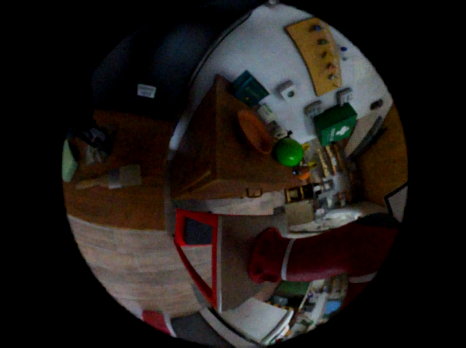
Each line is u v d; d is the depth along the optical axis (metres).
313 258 0.111
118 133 0.114
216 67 0.219
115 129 0.103
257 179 0.189
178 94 0.156
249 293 0.140
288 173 0.360
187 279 0.512
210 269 0.714
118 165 0.113
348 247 0.058
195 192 0.314
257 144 0.228
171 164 0.846
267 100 0.391
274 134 0.343
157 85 0.111
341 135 0.439
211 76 0.254
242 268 0.168
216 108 0.171
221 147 0.148
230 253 0.167
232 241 0.182
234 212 1.204
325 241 0.119
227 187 0.273
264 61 0.198
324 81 0.196
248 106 0.297
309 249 0.136
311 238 0.164
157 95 0.134
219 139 0.151
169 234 0.631
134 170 0.134
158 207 0.164
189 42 0.052
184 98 0.292
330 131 0.418
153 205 0.157
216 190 0.311
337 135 0.448
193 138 0.314
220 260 0.147
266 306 0.370
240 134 0.187
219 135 0.153
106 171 0.086
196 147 0.268
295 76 0.237
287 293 0.871
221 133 0.158
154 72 0.080
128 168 0.124
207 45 0.067
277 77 0.262
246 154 0.189
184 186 0.334
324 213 1.302
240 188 0.330
